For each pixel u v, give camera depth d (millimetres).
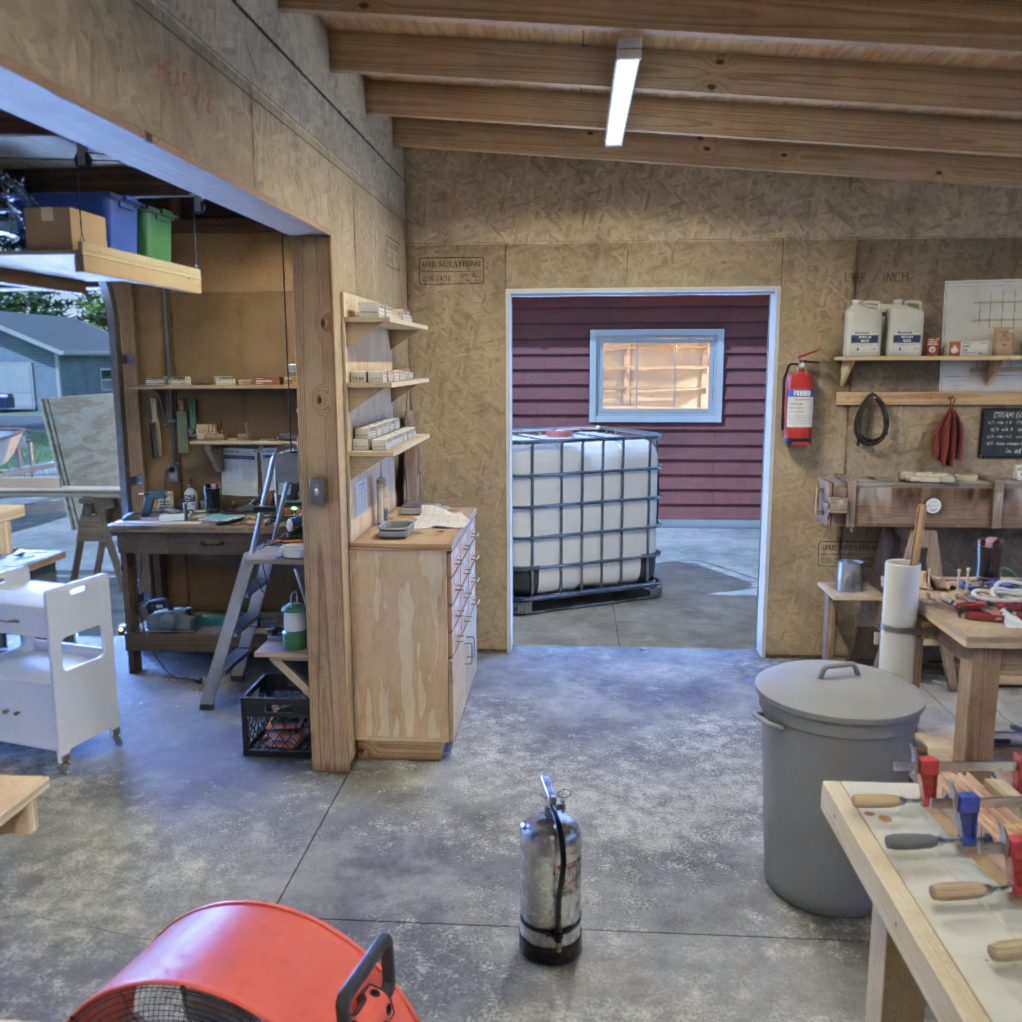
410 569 3786
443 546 3755
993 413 4939
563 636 5691
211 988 1404
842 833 1826
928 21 2718
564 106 3982
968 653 2884
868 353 4788
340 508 3640
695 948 2667
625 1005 2433
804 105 3895
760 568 5309
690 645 5500
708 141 4534
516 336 9160
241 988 1417
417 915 2832
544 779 2654
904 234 4837
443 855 3175
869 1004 1946
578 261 4982
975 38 2716
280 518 4711
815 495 5093
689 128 3959
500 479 5208
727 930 2751
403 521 4023
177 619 4977
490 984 2517
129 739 4163
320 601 3707
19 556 4538
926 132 3892
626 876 3041
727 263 4927
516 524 6103
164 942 1574
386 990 1513
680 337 9042
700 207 4890
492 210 4972
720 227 4899
